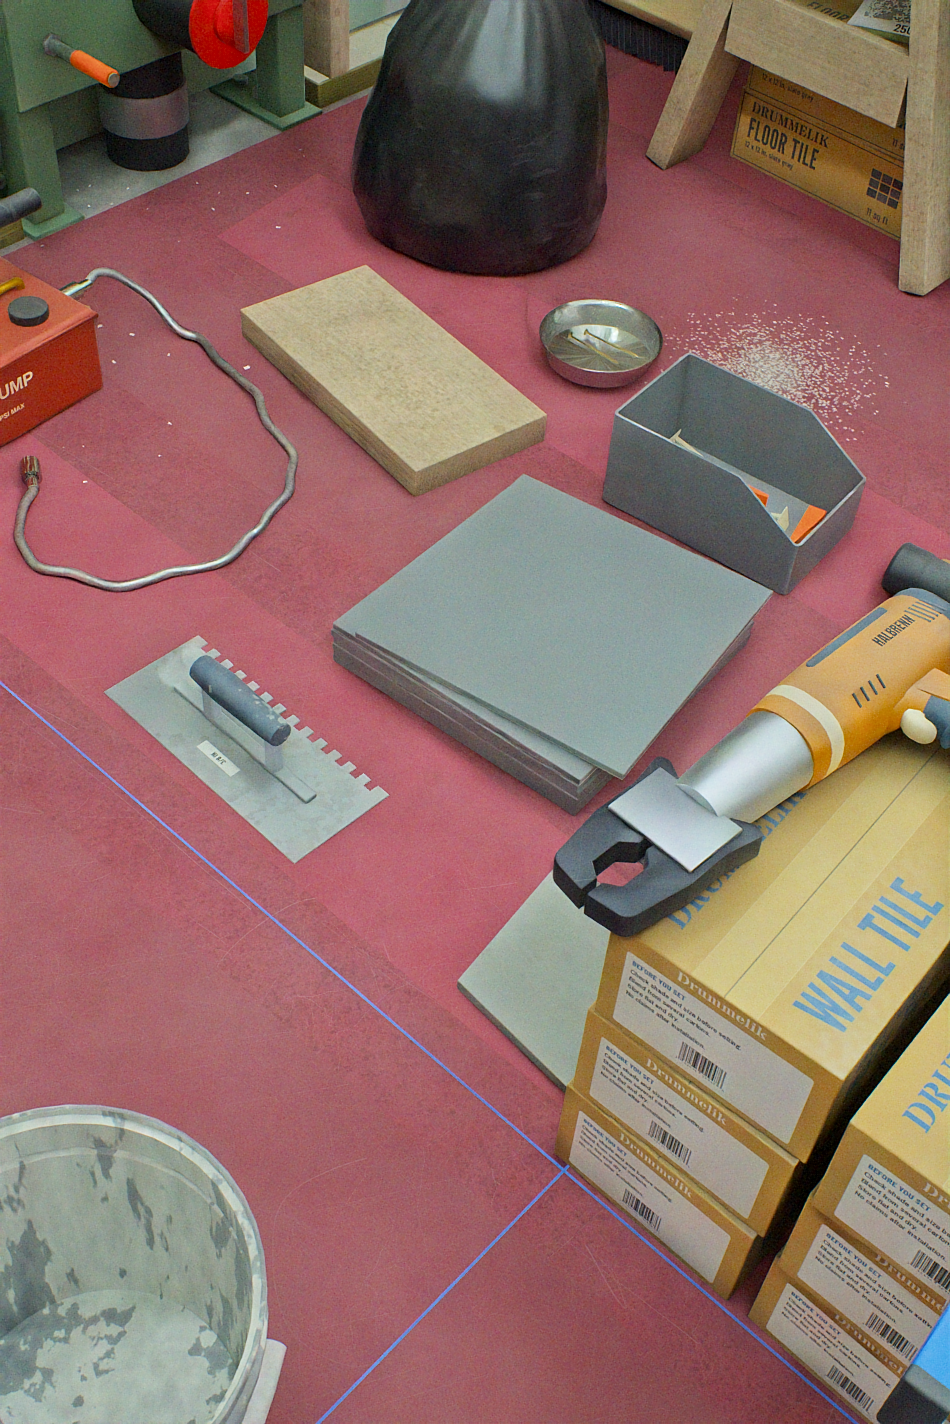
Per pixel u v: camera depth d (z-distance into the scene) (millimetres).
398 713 1548
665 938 998
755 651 1634
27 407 1777
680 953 992
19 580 1642
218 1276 1064
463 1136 1253
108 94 2124
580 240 2079
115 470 1768
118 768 1482
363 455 1809
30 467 1729
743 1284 1185
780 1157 1023
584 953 1359
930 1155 909
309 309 1930
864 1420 1122
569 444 1845
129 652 1582
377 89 2008
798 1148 1012
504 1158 1242
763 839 1056
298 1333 1142
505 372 1931
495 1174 1233
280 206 2155
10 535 1687
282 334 1893
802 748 1040
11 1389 1100
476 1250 1191
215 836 1436
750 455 1802
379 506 1752
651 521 1749
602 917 970
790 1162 1019
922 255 2049
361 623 1552
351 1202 1211
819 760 1046
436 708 1519
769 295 2077
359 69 2359
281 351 1880
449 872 1424
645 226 2173
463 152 1941
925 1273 955
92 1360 1116
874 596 1700
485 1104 1272
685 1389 1131
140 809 1452
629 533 1650
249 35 1999
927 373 1980
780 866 1042
